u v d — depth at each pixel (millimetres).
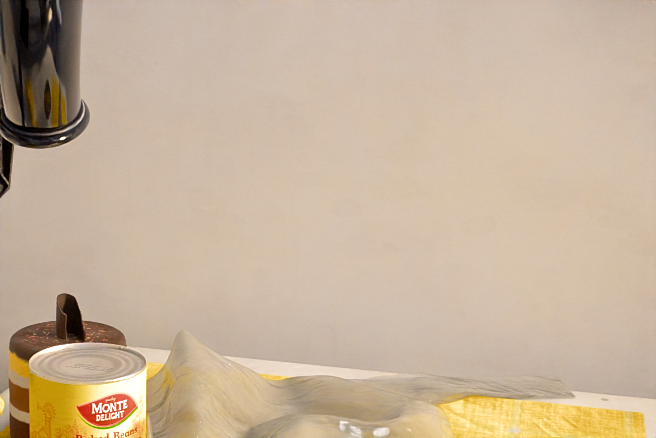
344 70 1170
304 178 1198
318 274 1215
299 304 1225
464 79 1154
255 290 1229
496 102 1153
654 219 1151
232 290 1233
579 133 1146
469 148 1166
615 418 1075
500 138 1159
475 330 1200
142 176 1225
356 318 1218
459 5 1141
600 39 1126
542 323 1188
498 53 1144
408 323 1210
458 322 1202
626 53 1125
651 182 1144
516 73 1145
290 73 1179
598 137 1144
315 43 1170
